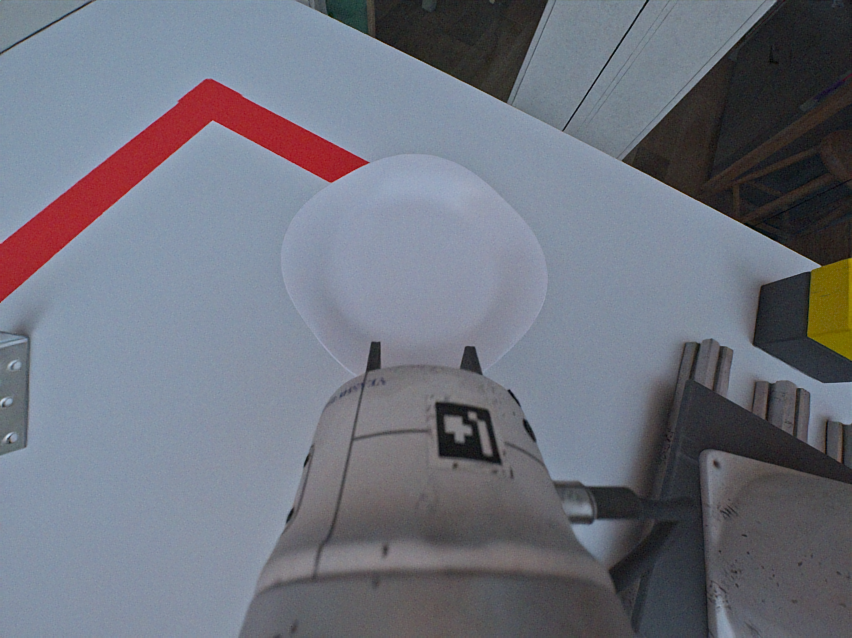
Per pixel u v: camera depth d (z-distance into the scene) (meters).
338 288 0.203
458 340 0.198
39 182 0.212
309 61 0.278
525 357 0.207
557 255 0.236
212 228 0.214
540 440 0.190
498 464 0.063
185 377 0.181
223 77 0.261
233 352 0.188
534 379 0.202
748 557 0.137
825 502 0.131
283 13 0.297
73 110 0.234
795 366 0.223
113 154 0.225
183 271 0.201
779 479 0.156
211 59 0.267
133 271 0.198
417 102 0.275
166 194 0.219
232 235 0.214
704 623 0.144
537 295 0.201
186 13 0.283
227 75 0.262
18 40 0.251
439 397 0.075
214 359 0.186
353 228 0.219
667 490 0.164
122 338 0.184
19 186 0.209
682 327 0.227
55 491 0.156
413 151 0.255
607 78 0.407
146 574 0.149
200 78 0.258
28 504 0.153
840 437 0.203
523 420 0.082
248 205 0.223
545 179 0.260
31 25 0.253
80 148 0.224
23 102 0.232
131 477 0.162
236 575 0.153
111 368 0.178
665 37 0.347
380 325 0.198
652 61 0.370
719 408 0.181
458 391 0.079
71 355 0.178
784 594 0.122
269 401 0.181
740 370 0.220
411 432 0.067
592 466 0.188
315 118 0.256
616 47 0.401
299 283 0.188
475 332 0.200
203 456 0.168
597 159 0.275
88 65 0.251
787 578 0.122
